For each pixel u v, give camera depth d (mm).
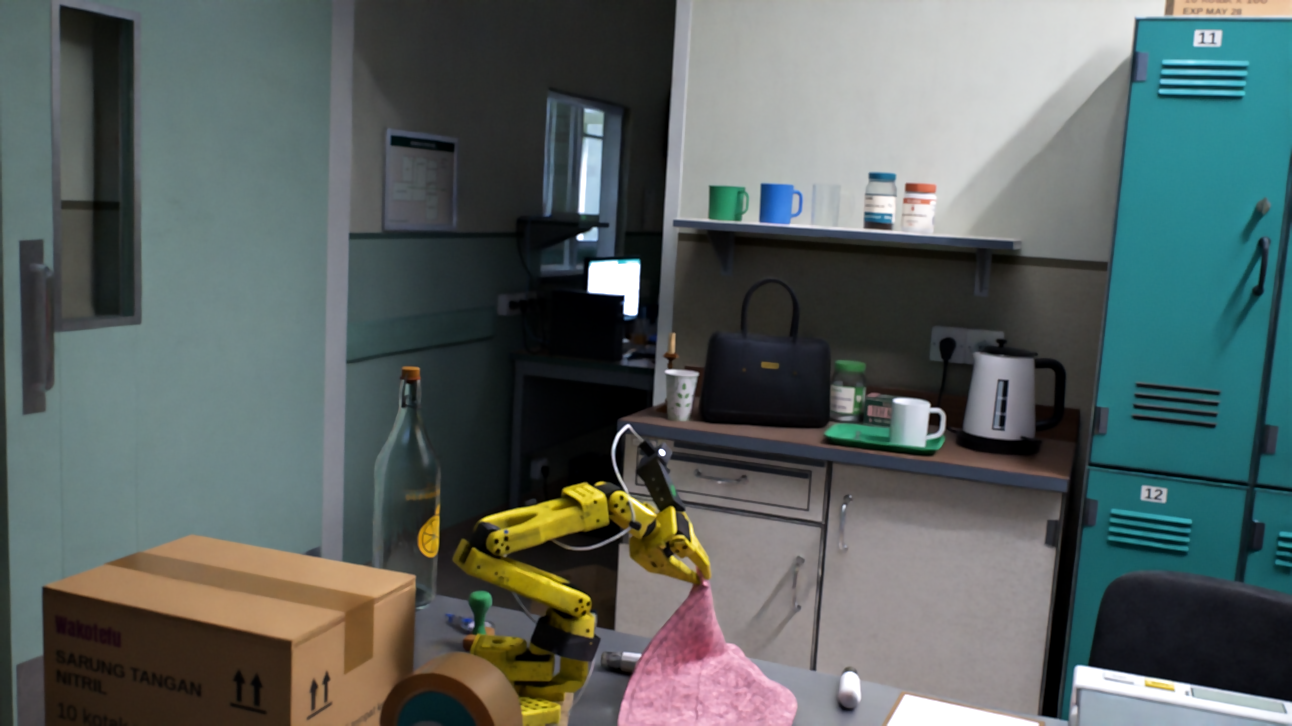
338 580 1152
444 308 4370
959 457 2479
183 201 2910
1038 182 2719
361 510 4010
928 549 2486
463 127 4359
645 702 1271
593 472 4848
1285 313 2161
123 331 2776
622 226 5871
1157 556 2290
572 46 5117
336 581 1149
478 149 4476
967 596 2466
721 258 2967
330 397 3621
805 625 2606
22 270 2499
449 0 4181
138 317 2811
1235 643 1959
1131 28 2611
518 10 4646
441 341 4334
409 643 1182
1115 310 2269
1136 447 2282
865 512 2527
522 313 4839
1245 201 2165
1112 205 2666
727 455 2630
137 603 1057
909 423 2512
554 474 5406
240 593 1099
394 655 1157
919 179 2818
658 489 1280
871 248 2879
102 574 1128
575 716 1247
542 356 4797
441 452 4458
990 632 2456
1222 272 2193
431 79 4129
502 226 4711
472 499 4718
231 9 2992
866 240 2881
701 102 2998
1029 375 2546
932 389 2861
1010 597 2433
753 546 2631
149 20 2749
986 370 2557
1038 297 2747
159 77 2796
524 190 4851
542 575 1227
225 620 1030
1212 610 1987
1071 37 2659
